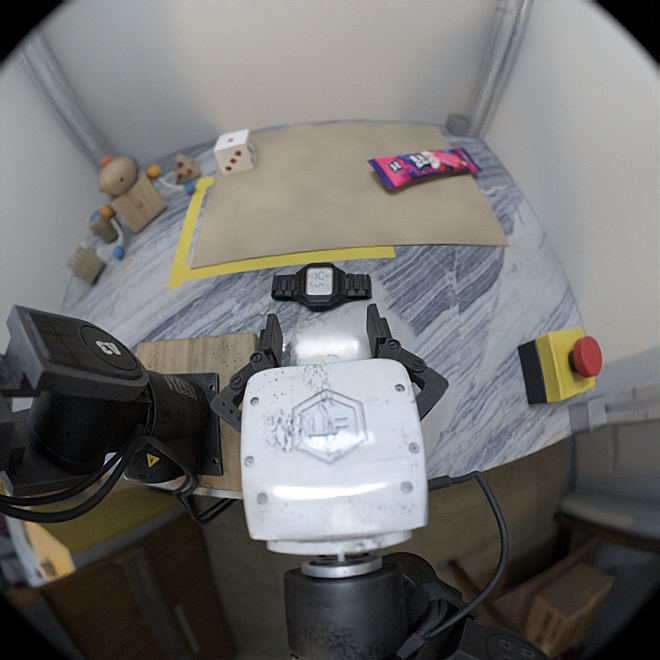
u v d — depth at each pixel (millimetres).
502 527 82
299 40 212
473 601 55
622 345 162
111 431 94
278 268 268
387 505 89
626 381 152
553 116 172
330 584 64
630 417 122
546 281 254
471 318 242
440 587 75
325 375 139
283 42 212
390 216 284
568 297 246
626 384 151
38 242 206
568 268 248
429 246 272
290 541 78
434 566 657
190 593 482
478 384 220
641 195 93
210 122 337
